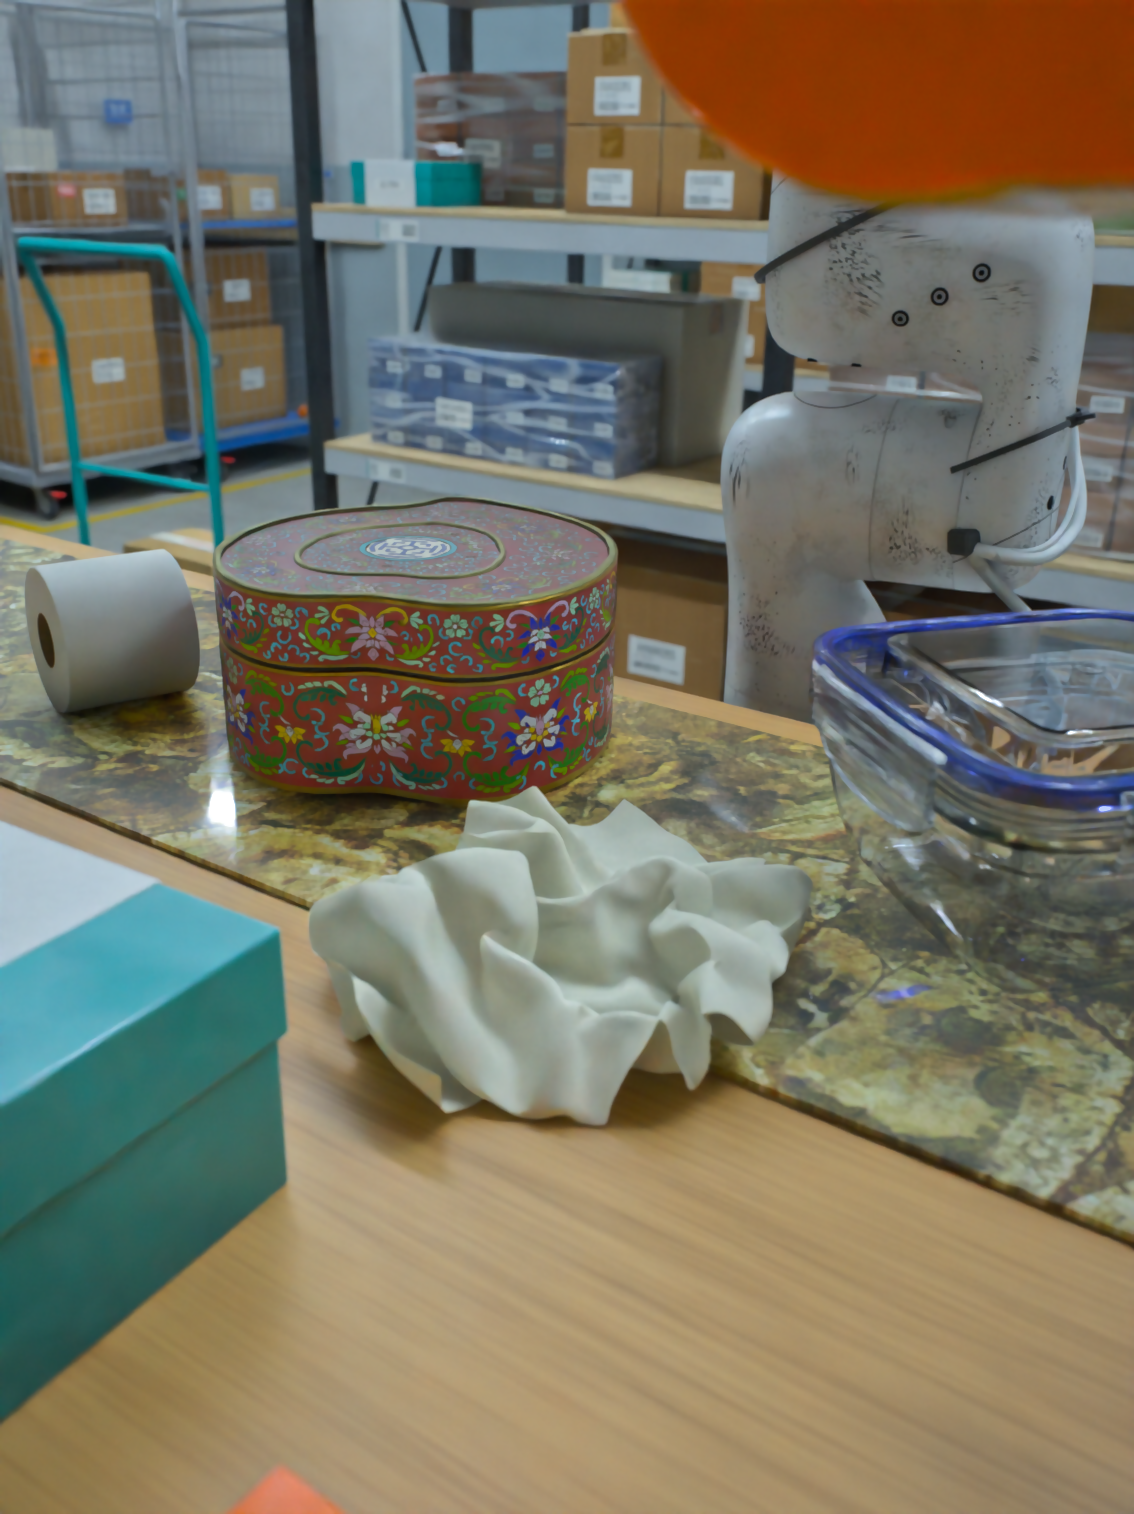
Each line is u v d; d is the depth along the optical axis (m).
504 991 0.397
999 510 0.663
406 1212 0.342
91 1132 0.284
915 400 0.703
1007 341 0.641
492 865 0.418
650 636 2.601
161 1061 0.297
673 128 2.239
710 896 0.445
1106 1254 0.333
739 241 2.206
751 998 0.389
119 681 0.620
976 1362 0.302
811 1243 0.335
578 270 4.279
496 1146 0.366
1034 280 0.626
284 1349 0.302
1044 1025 0.416
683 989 0.400
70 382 3.019
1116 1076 0.393
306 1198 0.347
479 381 2.659
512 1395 0.292
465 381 2.678
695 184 2.245
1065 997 0.430
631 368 2.520
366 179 2.635
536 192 2.663
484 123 2.682
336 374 5.681
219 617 0.565
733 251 2.217
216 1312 0.312
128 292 4.776
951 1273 0.326
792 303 0.680
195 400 5.229
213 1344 0.303
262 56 5.278
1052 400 0.648
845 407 0.701
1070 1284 0.324
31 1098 0.268
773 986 0.433
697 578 2.506
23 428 4.600
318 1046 0.406
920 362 0.679
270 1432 0.283
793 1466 0.277
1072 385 0.661
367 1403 0.290
